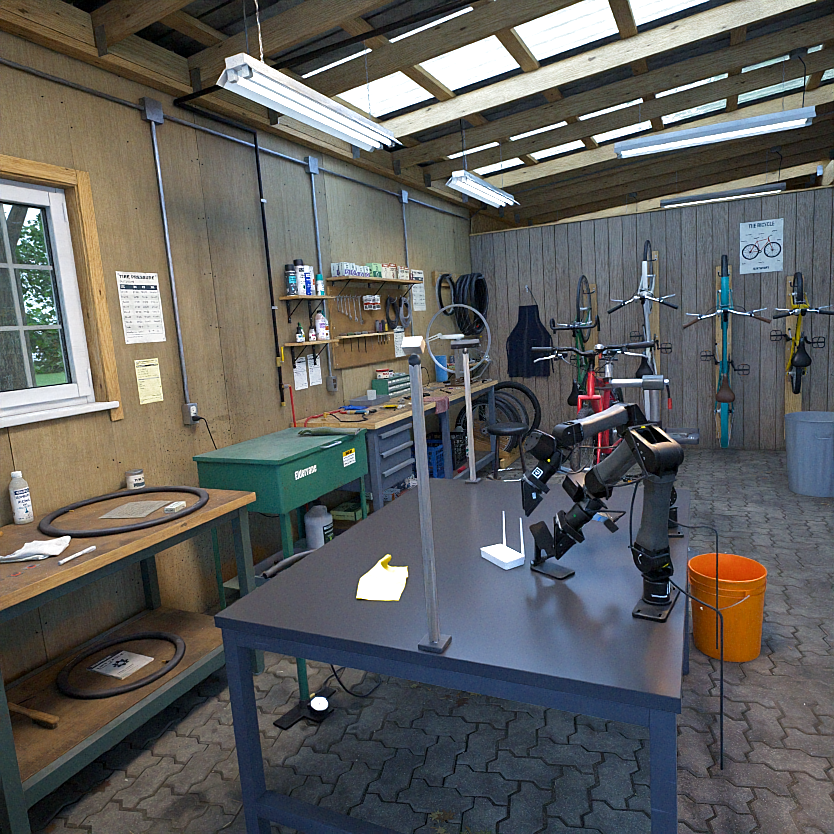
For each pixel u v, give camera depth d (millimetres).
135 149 2957
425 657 1351
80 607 2699
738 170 7683
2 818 1750
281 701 2490
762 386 5977
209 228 3392
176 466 3182
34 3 2440
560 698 1243
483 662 1297
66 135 2642
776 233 5721
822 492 4523
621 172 7015
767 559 3515
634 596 1546
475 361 6691
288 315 4012
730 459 5795
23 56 2478
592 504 1666
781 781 1893
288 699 2509
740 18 3410
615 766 2005
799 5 3289
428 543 1336
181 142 3213
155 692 2231
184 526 2272
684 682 2424
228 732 2318
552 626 1426
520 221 8584
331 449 3226
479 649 1350
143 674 2356
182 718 2434
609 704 1202
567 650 1320
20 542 2157
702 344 6146
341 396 4594
